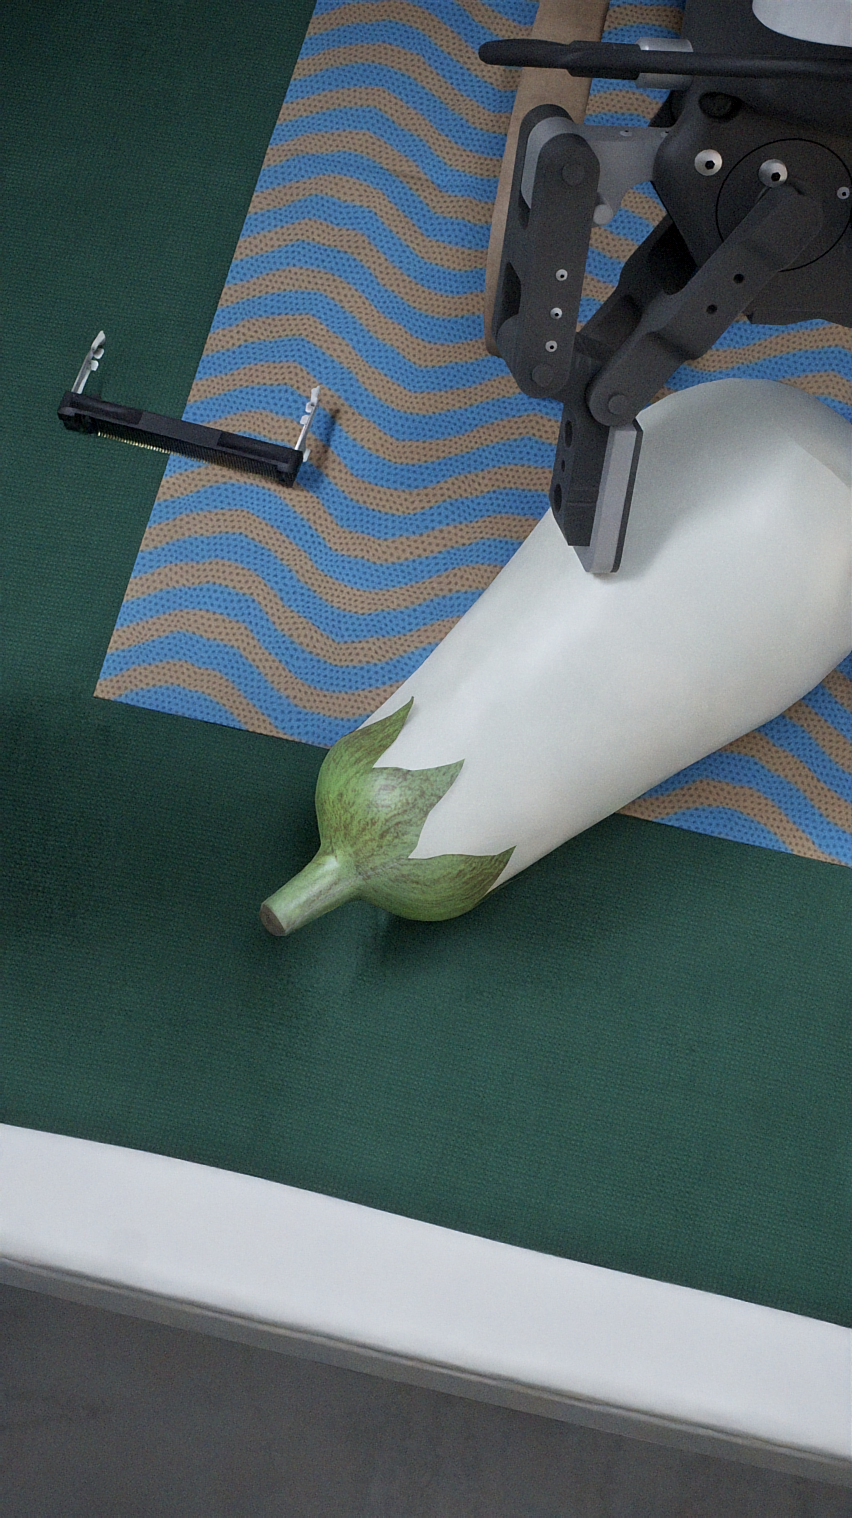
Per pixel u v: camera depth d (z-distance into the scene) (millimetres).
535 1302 860
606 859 895
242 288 948
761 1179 867
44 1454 1598
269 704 910
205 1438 1599
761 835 895
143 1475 1594
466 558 921
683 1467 1589
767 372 936
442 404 936
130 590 921
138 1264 866
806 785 899
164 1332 1615
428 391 937
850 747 902
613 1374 854
